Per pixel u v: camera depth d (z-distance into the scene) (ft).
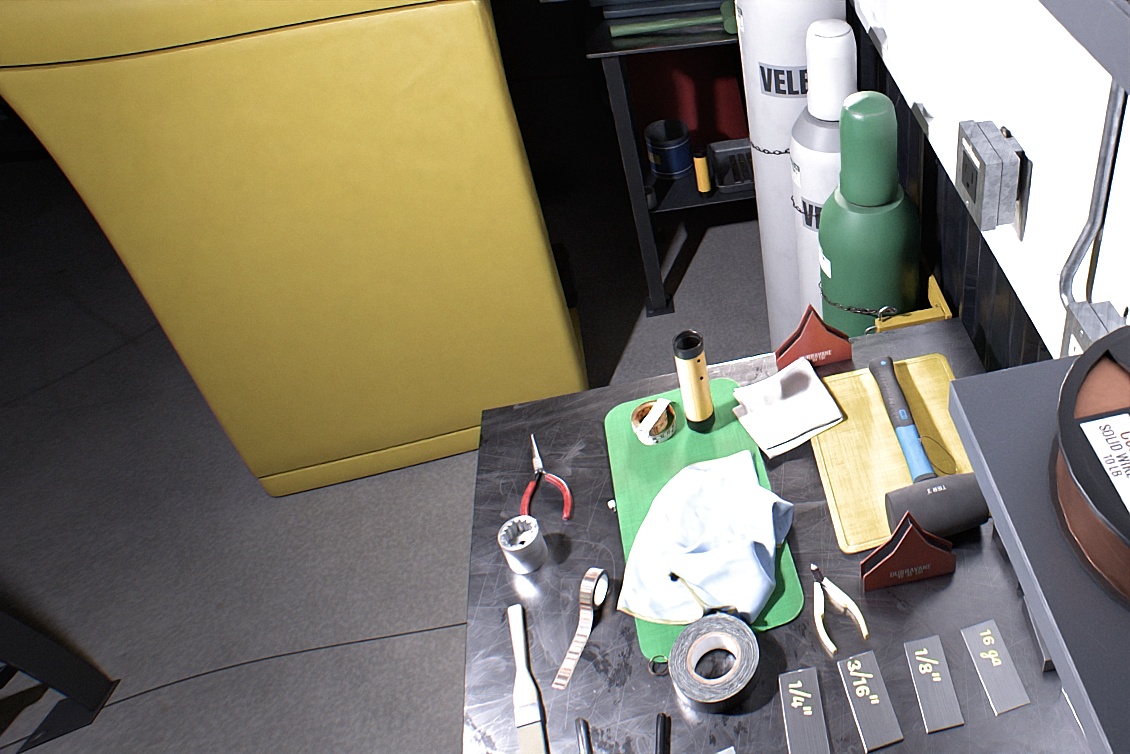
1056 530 1.738
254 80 5.347
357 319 6.466
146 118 5.196
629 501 3.736
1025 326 3.927
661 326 8.752
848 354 4.392
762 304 9.018
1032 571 1.669
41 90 4.925
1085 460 1.650
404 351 6.752
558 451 3.948
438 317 6.708
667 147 8.615
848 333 5.304
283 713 5.673
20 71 4.852
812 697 3.102
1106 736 1.430
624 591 3.380
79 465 7.217
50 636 6.142
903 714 3.080
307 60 5.416
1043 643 3.208
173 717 5.673
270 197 5.760
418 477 7.292
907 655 3.240
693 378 3.807
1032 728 3.045
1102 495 1.591
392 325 6.599
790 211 6.830
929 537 3.443
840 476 3.853
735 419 4.088
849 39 5.379
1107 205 3.117
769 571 3.465
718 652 3.245
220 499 6.986
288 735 5.566
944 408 4.160
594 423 4.076
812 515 3.710
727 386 4.244
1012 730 3.039
